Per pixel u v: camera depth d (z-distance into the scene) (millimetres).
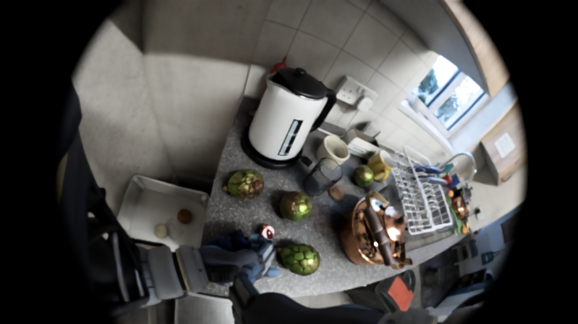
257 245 244
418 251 462
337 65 448
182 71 441
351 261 358
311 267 257
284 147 374
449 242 594
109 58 185
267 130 346
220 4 273
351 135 550
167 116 608
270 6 294
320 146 502
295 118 313
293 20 332
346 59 427
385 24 302
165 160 832
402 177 679
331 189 455
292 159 451
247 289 92
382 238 264
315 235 367
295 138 361
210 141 770
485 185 866
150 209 504
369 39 357
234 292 106
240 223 321
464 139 741
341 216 425
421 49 334
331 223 401
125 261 62
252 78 494
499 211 618
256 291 91
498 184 639
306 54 424
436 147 748
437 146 739
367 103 504
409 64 395
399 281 789
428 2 97
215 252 168
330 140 518
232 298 100
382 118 620
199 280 132
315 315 62
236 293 105
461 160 845
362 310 58
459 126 772
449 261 1833
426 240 511
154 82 449
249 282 104
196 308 580
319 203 422
